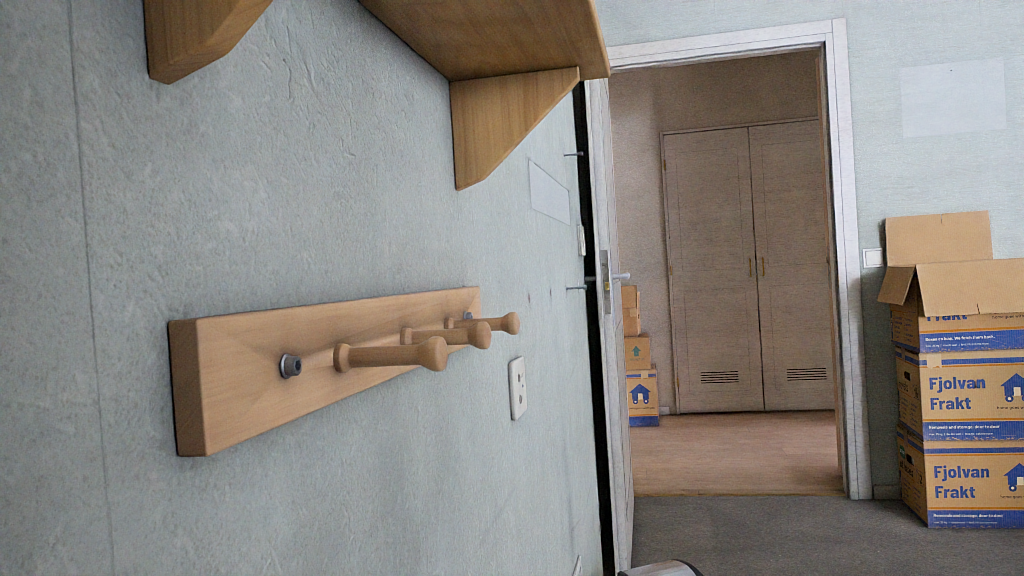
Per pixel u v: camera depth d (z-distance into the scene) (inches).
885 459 124.75
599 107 94.25
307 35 18.32
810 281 197.44
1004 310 104.90
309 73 18.30
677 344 204.94
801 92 196.64
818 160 195.90
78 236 10.69
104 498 10.88
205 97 13.95
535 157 52.76
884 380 124.36
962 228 119.59
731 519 119.82
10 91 9.70
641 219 206.13
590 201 133.17
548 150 59.58
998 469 108.15
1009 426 107.28
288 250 16.73
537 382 47.97
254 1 12.12
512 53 27.59
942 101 121.15
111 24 11.61
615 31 131.26
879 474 125.02
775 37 125.44
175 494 12.43
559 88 29.99
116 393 11.24
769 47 125.96
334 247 19.12
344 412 19.11
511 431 39.17
